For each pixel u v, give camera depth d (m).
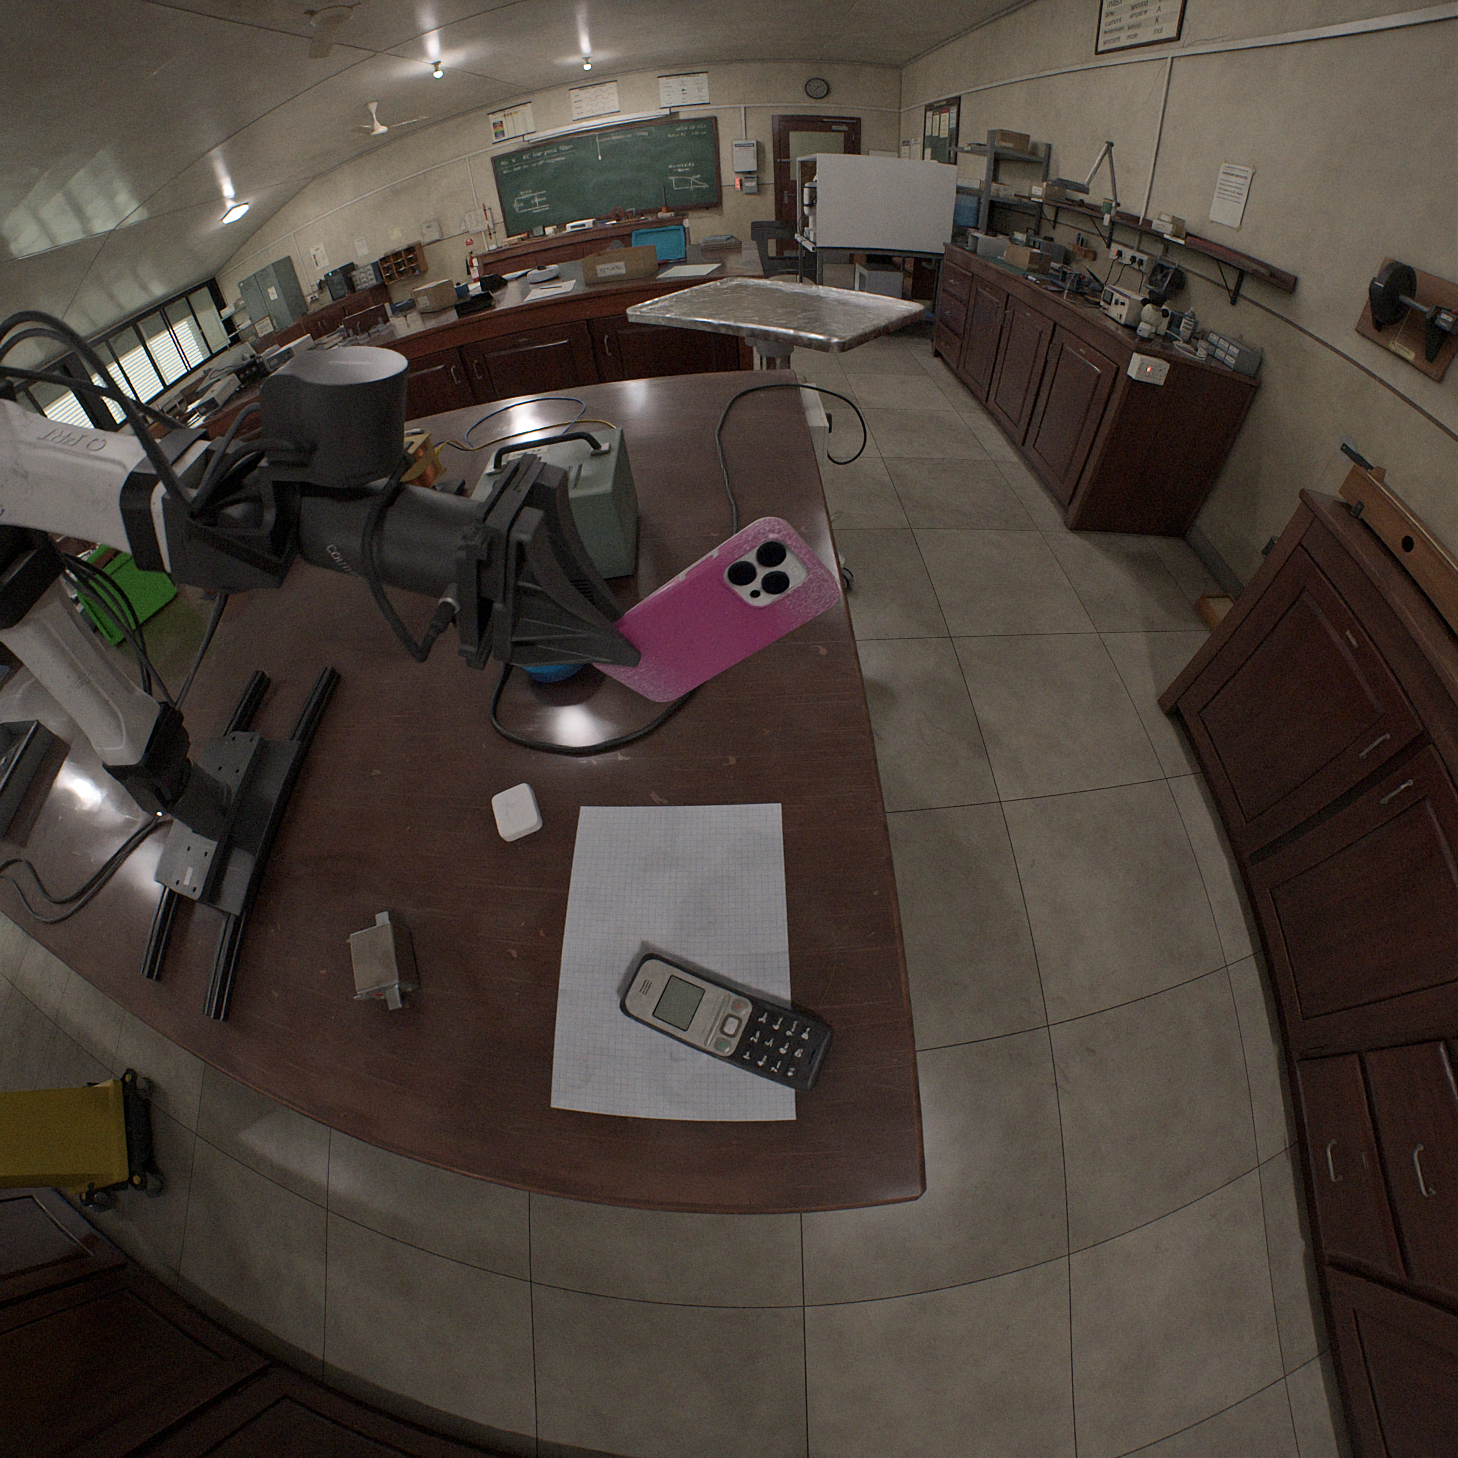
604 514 0.511
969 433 2.607
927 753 1.423
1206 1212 0.540
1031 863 1.202
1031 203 2.600
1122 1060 0.858
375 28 1.210
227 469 0.152
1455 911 0.369
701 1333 0.541
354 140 3.171
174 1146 0.562
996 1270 0.589
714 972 0.334
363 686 0.508
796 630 0.530
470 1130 0.253
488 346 1.858
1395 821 0.558
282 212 4.087
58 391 2.715
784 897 0.367
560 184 4.955
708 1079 0.287
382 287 5.511
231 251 4.103
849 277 5.424
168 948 0.294
